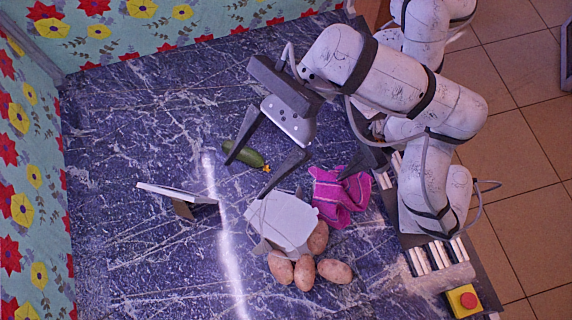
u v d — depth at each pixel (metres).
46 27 1.079
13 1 0.980
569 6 2.396
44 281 0.892
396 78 0.509
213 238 1.060
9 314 0.754
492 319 0.960
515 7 2.391
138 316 0.984
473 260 1.044
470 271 1.030
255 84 1.252
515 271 1.783
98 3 1.060
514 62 2.233
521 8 2.388
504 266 1.792
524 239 1.840
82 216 1.083
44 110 1.117
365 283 1.017
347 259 1.040
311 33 1.333
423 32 0.683
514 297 1.740
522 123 2.080
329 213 1.011
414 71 0.513
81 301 0.997
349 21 1.354
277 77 0.519
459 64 2.225
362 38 0.505
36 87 1.109
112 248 1.049
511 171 1.973
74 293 1.000
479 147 2.024
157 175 1.130
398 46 0.935
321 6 1.339
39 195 0.970
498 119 2.089
